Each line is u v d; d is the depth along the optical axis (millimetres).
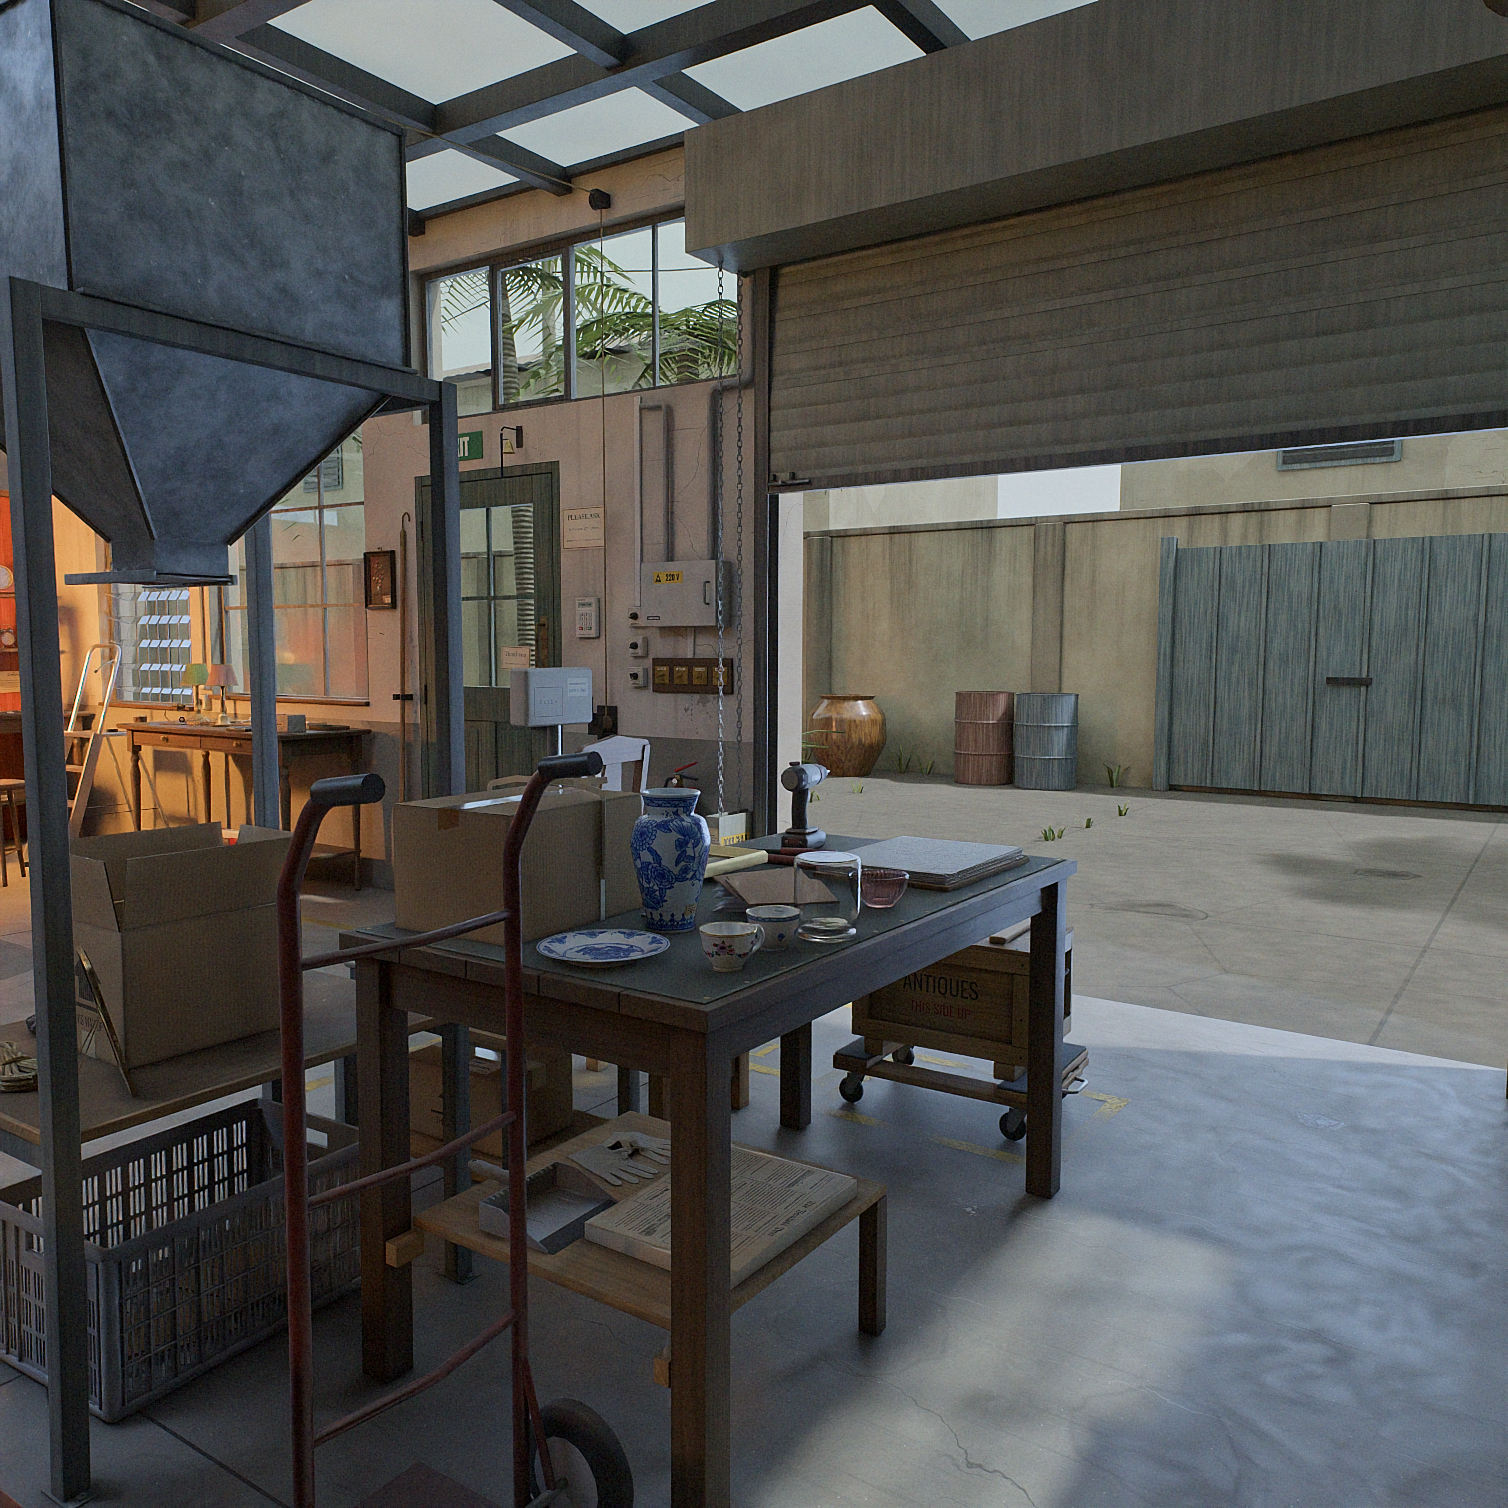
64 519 8067
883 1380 2146
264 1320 2336
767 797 5008
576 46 4091
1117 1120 3324
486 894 1991
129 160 1848
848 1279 2483
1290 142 3603
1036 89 3771
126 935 2083
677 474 5164
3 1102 1954
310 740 6128
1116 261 4008
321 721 6678
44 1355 2140
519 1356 1727
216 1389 2127
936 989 3283
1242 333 3784
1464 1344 2283
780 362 4756
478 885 1999
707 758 5179
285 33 4216
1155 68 3569
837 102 4164
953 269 4343
